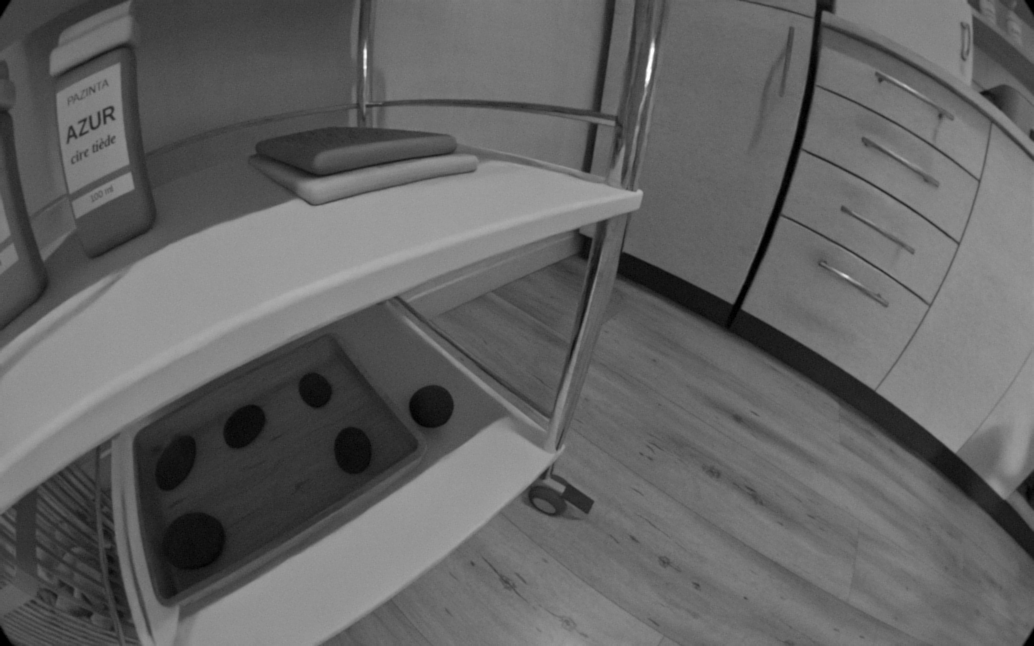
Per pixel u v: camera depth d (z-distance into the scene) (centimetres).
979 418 24.9
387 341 47.4
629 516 42.3
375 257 8.9
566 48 63.5
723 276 74.5
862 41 26.4
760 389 65.4
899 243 37.0
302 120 36.2
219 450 27.7
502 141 66.4
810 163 48.8
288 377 38.5
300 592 19.2
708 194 69.2
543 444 36.0
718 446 52.7
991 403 21.6
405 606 29.6
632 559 36.8
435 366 44.5
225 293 6.9
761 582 31.3
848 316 53.4
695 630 27.4
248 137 31.5
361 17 28.0
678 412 59.2
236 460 27.5
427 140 16.1
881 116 34.9
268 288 7.2
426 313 73.4
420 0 36.6
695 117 62.8
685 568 35.1
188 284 7.0
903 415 48.3
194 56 19.3
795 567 31.9
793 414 59.1
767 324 74.8
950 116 16.9
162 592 11.4
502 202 13.8
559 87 69.2
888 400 48.5
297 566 21.1
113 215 8.1
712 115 59.8
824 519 37.6
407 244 9.7
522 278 94.4
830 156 44.8
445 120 54.0
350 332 48.1
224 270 7.8
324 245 9.4
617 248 21.1
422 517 27.9
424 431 36.0
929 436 41.3
